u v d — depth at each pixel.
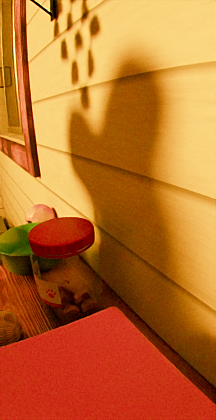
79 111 0.429
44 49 0.520
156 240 0.320
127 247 0.390
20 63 0.657
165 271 0.317
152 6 0.222
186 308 0.294
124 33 0.273
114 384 0.117
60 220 0.423
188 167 0.245
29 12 0.574
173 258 0.297
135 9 0.244
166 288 0.323
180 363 0.311
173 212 0.280
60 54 0.448
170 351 0.333
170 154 0.263
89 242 0.374
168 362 0.128
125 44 0.278
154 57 0.244
